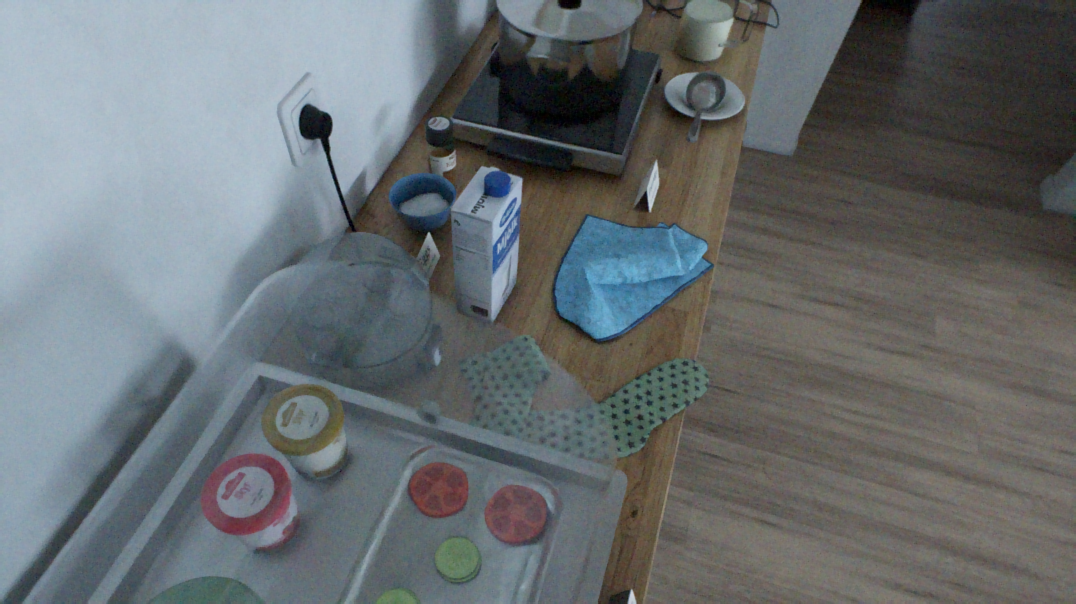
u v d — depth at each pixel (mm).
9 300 471
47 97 455
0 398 487
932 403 1873
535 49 933
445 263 914
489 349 831
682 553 1616
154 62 535
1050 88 2774
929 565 1607
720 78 1082
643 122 1103
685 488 1714
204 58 587
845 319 2044
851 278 2143
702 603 1548
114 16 487
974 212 2330
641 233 935
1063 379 1927
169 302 635
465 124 1019
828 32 2117
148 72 532
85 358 554
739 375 1919
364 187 972
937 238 2253
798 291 2107
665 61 1209
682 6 1323
